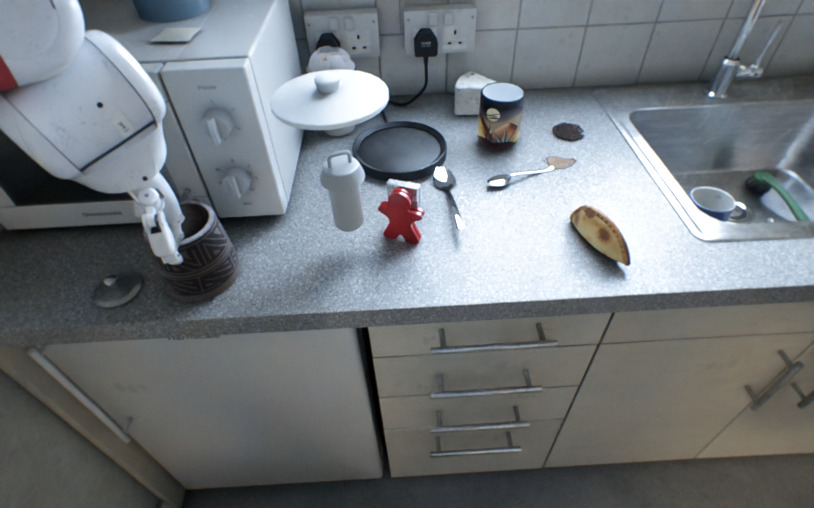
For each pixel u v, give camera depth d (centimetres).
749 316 76.9
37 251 74.8
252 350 83.0
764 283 65.6
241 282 68.7
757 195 105.4
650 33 101.9
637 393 94.0
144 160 40.6
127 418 98.4
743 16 100.3
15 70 28.8
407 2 95.2
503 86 89.4
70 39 30.2
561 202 79.6
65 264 72.5
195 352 82.7
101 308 65.9
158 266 62.8
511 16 98.0
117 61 33.3
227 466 118.7
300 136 91.9
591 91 107.8
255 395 94.2
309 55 101.9
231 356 84.1
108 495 103.0
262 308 65.1
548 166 87.1
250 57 62.2
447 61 104.3
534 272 68.4
